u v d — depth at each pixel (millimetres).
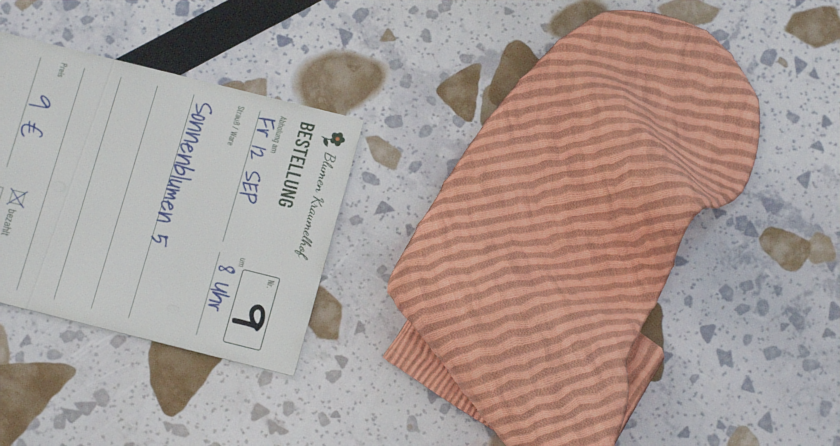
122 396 791
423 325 779
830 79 820
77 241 803
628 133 793
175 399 791
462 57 821
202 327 796
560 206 802
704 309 800
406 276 783
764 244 806
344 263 803
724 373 795
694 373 795
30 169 809
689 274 803
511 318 777
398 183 810
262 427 789
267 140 812
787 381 794
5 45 820
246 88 818
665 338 797
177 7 825
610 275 798
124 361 794
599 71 812
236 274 800
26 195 807
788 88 819
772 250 805
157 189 807
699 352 796
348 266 803
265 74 819
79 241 803
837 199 810
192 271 801
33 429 788
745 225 807
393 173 811
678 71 816
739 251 805
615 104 801
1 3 825
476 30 824
